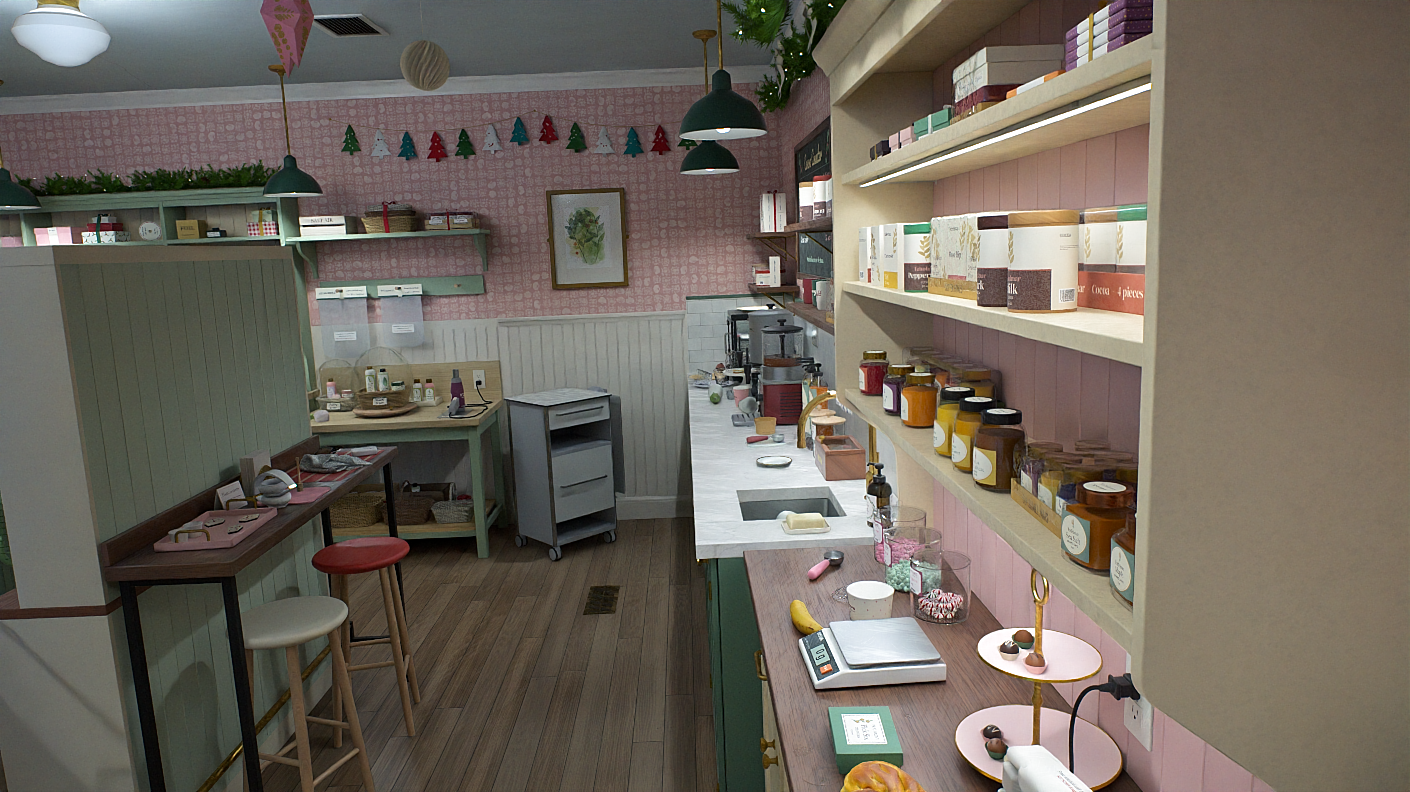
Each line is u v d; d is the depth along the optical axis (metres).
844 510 2.525
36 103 5.108
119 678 2.225
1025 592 1.618
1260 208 0.672
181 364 2.570
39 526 2.152
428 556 5.030
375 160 5.230
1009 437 1.219
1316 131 0.664
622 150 5.250
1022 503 1.157
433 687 3.483
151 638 2.369
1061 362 1.421
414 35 4.118
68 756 2.244
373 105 5.183
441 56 2.737
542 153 5.243
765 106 5.228
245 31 3.910
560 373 5.439
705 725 3.126
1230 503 0.707
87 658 2.205
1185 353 0.688
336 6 3.595
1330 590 0.720
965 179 1.858
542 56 4.674
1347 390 0.695
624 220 5.281
